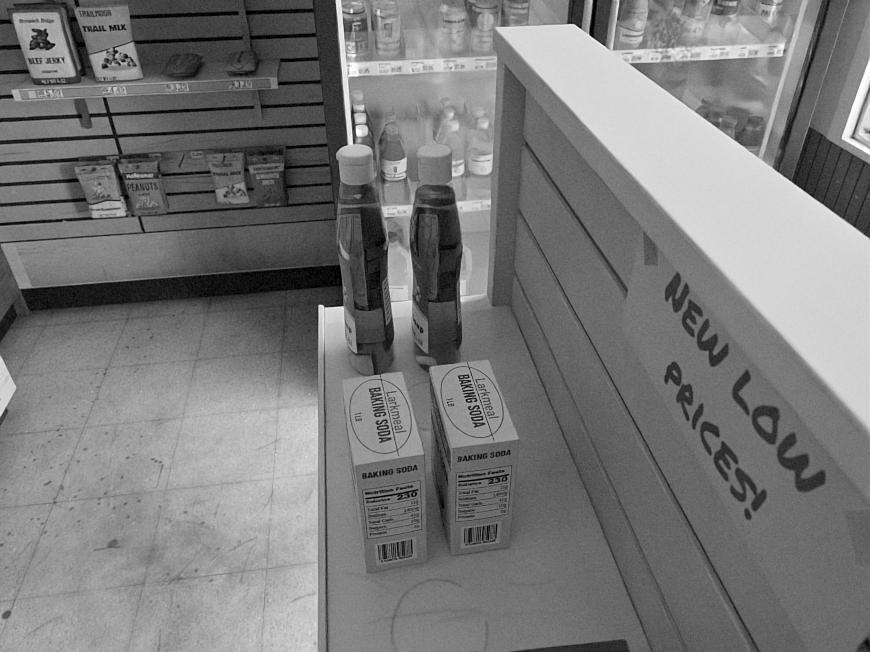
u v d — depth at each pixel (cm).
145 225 257.0
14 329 260.1
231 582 170.7
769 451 30.2
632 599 48.8
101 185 236.8
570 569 50.9
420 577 50.4
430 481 57.9
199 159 245.3
